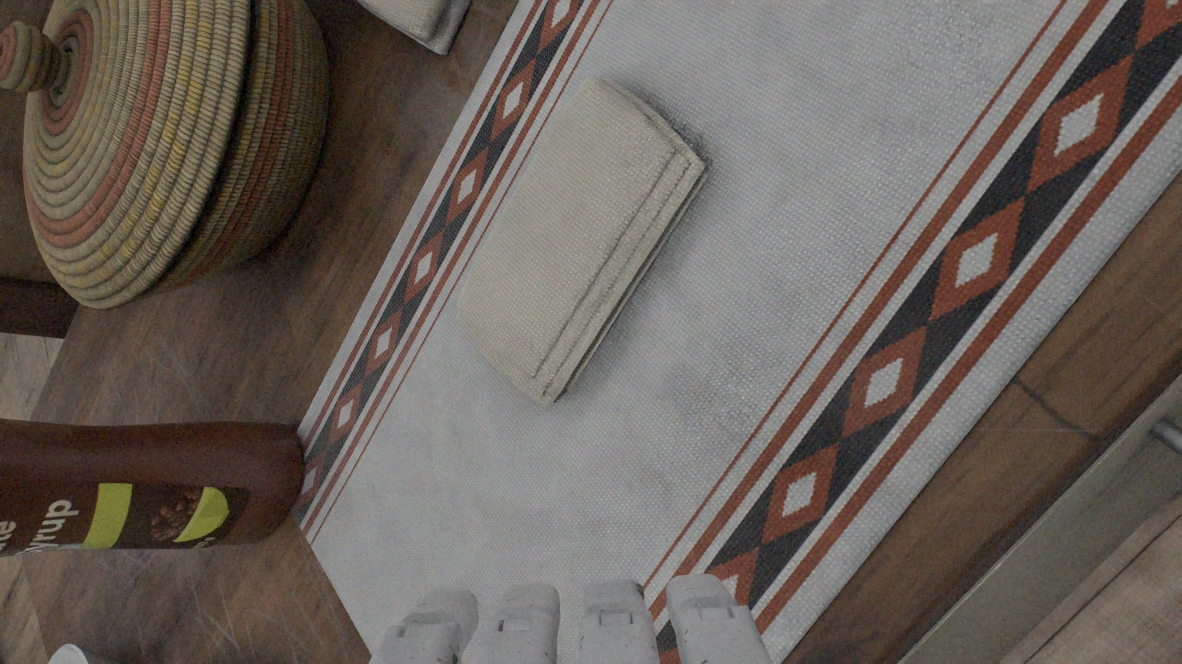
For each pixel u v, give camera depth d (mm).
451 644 168
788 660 255
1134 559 884
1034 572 499
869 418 247
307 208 453
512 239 322
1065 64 226
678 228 299
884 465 243
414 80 407
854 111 262
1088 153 219
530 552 324
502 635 166
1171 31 211
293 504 427
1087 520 487
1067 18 227
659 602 285
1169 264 206
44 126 433
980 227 234
